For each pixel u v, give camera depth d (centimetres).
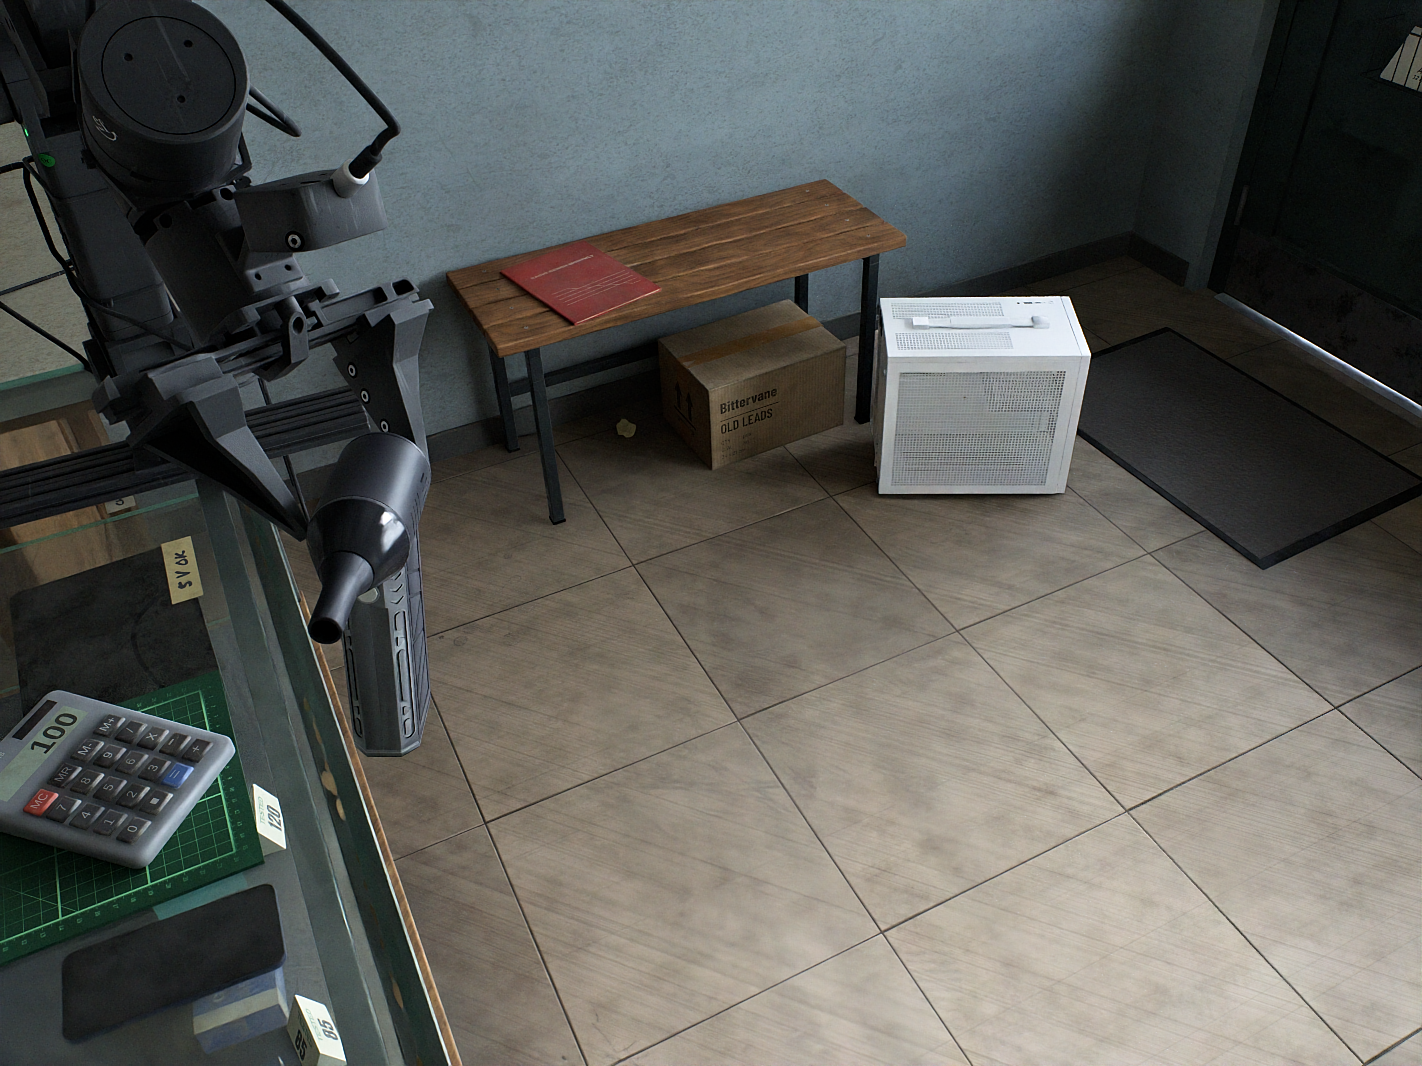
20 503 98.8
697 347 258.9
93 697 107.2
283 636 89.7
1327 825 184.6
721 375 250.0
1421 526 237.8
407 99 218.6
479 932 175.0
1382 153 258.4
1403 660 210.4
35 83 53.0
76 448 211.2
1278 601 222.7
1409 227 258.0
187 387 50.0
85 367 97.1
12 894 71.8
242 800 76.6
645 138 244.6
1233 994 164.0
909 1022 162.4
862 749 198.9
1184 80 293.4
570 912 177.1
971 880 179.1
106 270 85.9
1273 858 180.4
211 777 77.3
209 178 51.9
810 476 256.6
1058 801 189.6
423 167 227.1
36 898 71.5
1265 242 291.8
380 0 207.1
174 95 47.1
